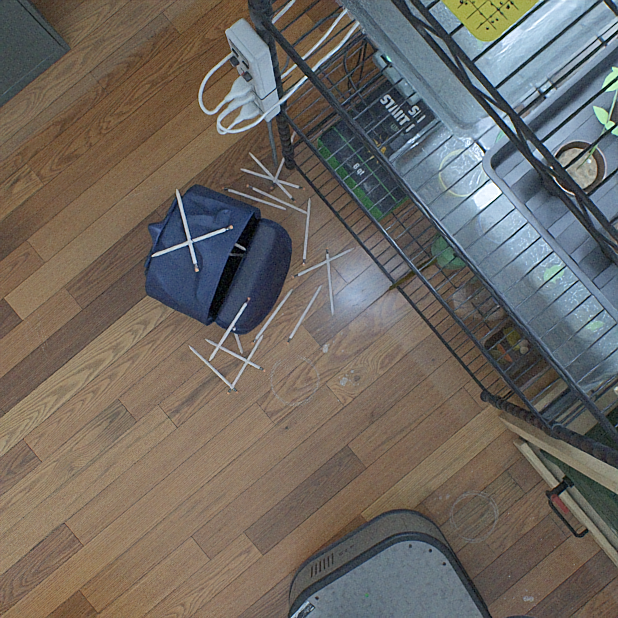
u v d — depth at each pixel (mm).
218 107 1104
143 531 1822
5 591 1818
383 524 1680
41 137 1855
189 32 1863
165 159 1853
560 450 1354
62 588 1818
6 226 1848
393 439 1828
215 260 1473
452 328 1837
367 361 1835
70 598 1817
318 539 1820
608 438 1472
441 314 1838
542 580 1816
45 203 1850
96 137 1855
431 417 1830
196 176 1851
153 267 1484
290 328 1838
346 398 1832
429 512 1822
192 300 1520
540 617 1813
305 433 1829
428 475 1825
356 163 1571
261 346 1837
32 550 1821
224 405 1832
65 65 1861
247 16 1864
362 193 1580
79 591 1817
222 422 1830
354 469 1826
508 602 1814
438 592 1560
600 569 1816
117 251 1845
